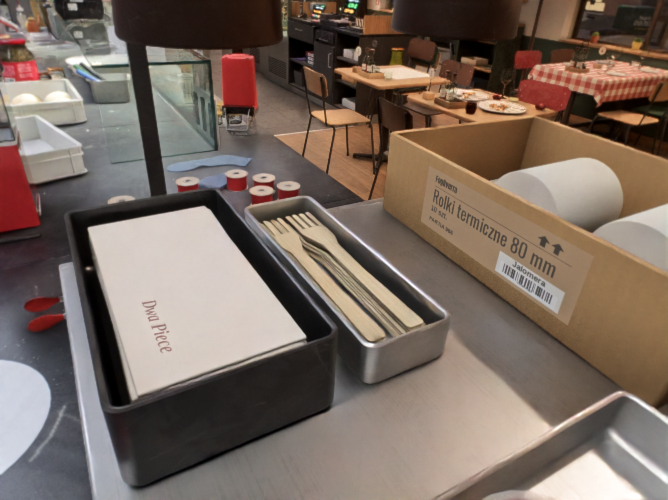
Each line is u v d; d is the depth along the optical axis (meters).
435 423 0.243
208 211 0.346
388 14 8.285
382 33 4.857
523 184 0.364
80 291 0.242
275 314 0.248
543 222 0.294
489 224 0.334
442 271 0.367
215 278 0.274
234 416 0.212
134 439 0.189
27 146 1.576
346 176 3.943
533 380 0.272
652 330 0.247
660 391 0.250
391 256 0.382
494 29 0.606
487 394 0.261
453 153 0.463
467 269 0.365
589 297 0.276
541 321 0.311
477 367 0.279
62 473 0.607
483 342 0.298
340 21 5.196
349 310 0.287
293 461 0.221
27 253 1.043
